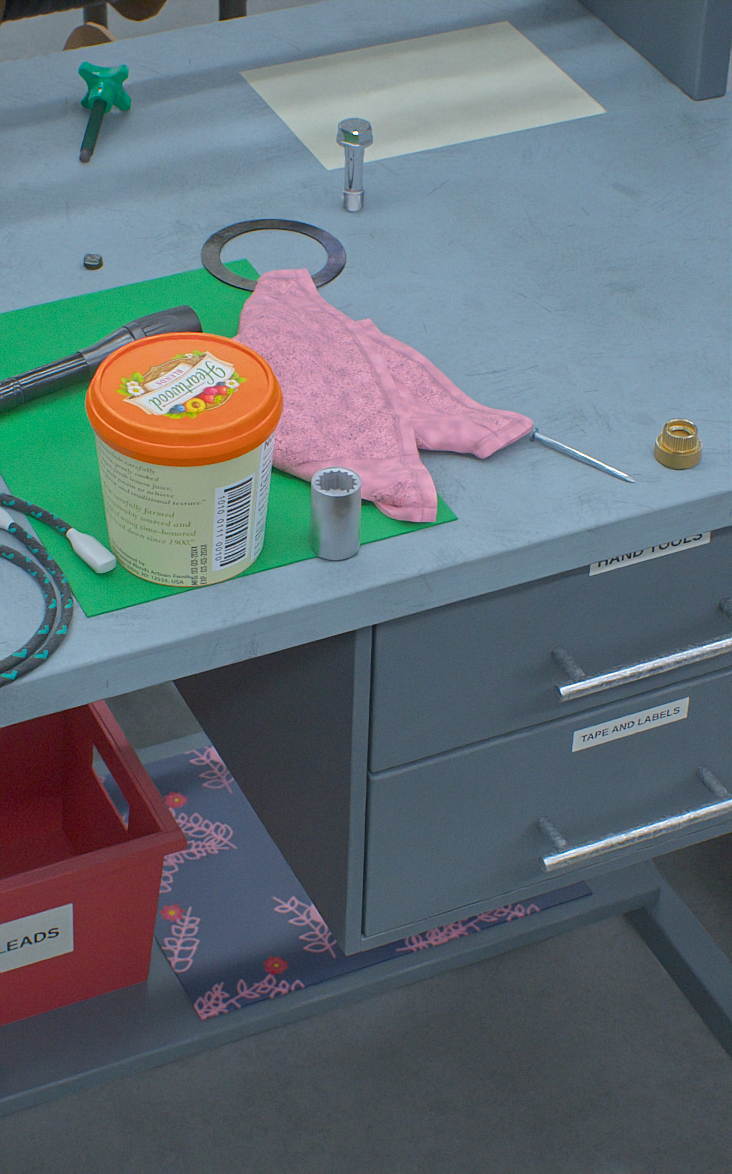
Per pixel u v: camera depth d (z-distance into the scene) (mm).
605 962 2620
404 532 1652
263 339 1725
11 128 2041
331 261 1896
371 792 1779
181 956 2335
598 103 2094
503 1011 2567
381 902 1845
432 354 1809
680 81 2110
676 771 1901
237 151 2020
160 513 1567
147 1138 2434
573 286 1881
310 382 1724
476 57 2149
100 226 1930
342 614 1616
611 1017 2564
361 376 1746
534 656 1770
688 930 2404
